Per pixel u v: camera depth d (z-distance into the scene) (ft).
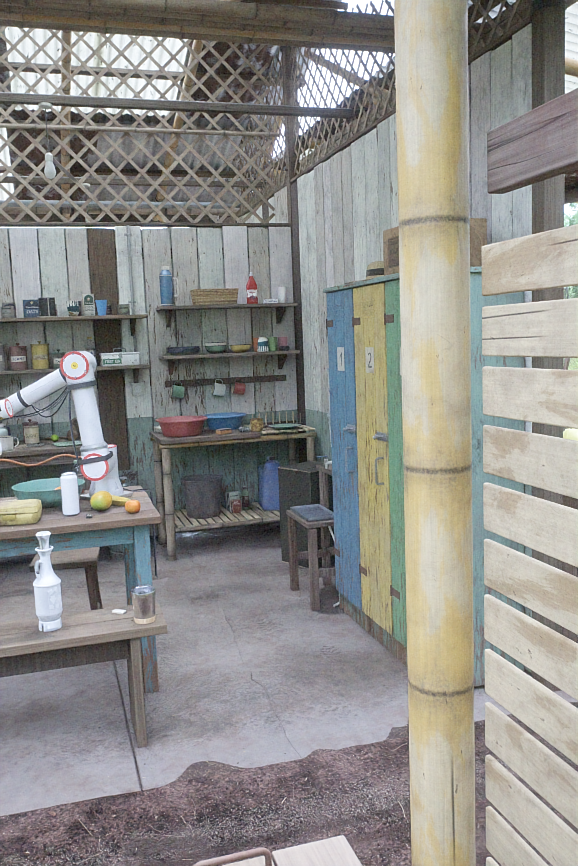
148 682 10.442
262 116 22.635
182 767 8.615
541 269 2.840
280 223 18.366
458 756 3.481
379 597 11.381
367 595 11.825
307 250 17.508
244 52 19.775
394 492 10.604
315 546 13.231
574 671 2.828
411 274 3.261
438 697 3.443
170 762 8.711
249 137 18.092
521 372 3.007
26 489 11.295
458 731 3.467
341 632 12.331
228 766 8.611
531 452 2.982
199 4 9.725
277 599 14.010
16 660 8.875
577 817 2.875
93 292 17.326
